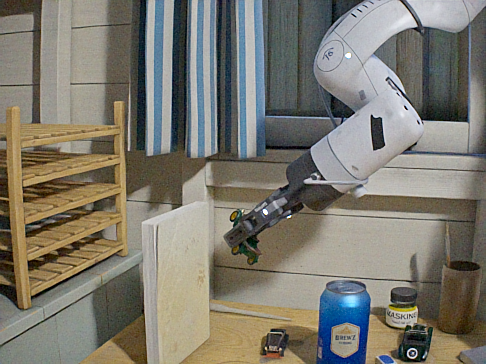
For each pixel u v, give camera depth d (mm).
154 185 1063
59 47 1046
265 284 1024
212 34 908
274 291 1021
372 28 671
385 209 952
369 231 964
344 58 684
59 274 792
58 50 1044
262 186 960
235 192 1022
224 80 959
